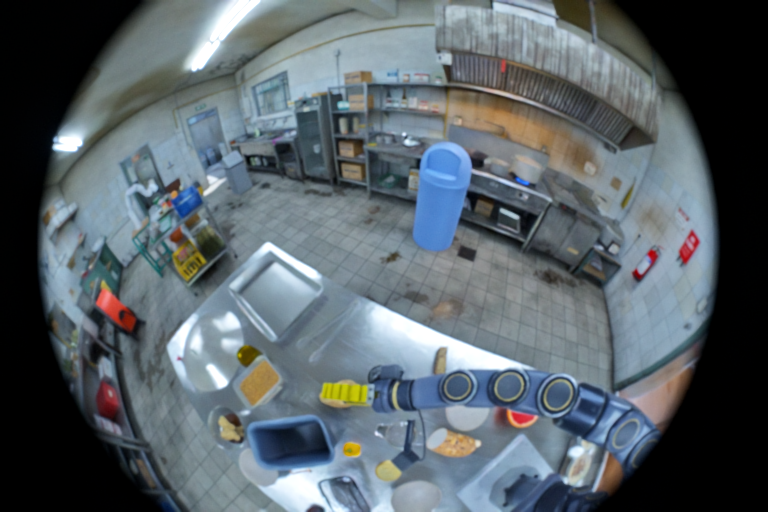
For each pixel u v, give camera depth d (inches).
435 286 66.22
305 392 17.75
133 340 34.58
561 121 47.21
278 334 22.99
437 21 31.00
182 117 90.02
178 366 15.91
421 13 43.47
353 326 24.39
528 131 60.43
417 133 91.55
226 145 150.85
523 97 49.47
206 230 69.25
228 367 17.75
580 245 54.94
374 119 97.41
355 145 101.82
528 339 47.81
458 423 13.92
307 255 78.14
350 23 57.91
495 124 65.74
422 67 65.45
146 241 86.13
